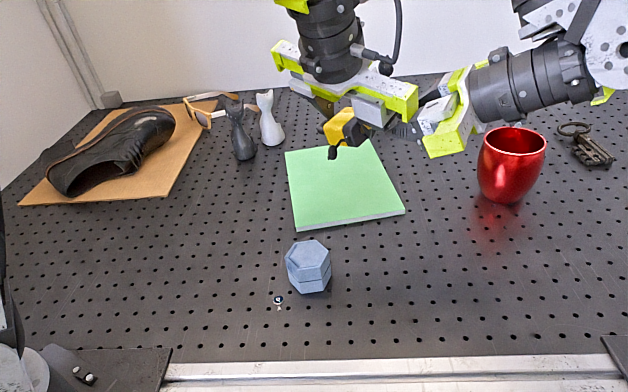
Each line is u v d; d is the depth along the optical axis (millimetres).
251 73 1044
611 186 595
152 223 649
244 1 933
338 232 582
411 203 616
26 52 876
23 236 660
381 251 542
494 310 449
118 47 1013
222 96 1059
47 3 924
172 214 663
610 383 335
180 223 641
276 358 432
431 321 447
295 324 464
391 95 380
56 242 637
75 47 979
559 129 714
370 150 735
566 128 740
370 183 653
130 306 513
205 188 718
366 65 406
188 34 986
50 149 744
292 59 445
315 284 489
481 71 379
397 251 539
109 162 797
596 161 634
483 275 490
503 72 356
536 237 530
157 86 1076
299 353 434
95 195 729
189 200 690
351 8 329
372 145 769
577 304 443
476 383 347
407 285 491
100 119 1028
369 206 606
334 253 549
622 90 834
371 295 485
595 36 288
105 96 1061
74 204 721
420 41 976
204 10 949
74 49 981
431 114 375
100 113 1061
